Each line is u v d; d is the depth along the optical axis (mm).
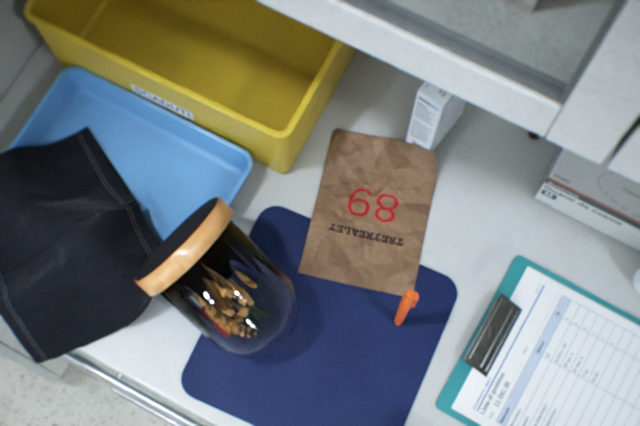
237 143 1078
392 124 1127
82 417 1926
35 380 1948
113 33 1160
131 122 1127
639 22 415
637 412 1024
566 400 1028
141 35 1160
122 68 1033
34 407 1932
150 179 1106
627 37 428
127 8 1171
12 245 1073
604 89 475
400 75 1146
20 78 1146
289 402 1030
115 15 1168
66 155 1108
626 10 412
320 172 1110
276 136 981
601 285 1069
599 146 528
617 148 538
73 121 1127
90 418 1925
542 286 1065
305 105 992
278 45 1155
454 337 1052
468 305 1063
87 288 1054
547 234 1087
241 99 1134
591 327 1051
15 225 1068
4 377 1950
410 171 1107
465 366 1040
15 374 1952
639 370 1037
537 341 1047
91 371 1128
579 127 520
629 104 476
